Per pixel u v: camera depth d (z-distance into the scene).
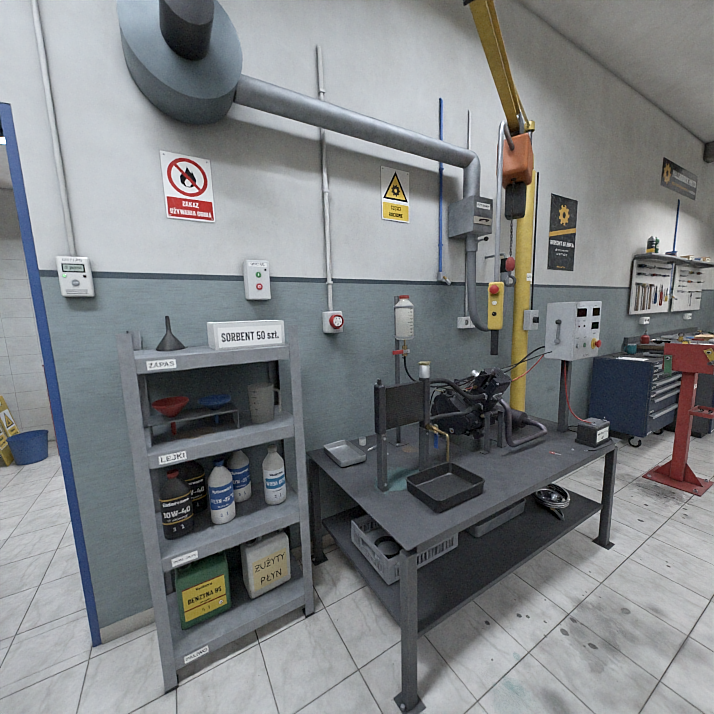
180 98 1.124
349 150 1.646
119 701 1.124
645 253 3.341
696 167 4.110
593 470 2.590
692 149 3.977
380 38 1.666
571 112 2.595
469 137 2.039
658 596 1.460
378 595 1.247
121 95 1.167
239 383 1.492
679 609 1.395
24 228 1.079
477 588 1.258
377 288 1.825
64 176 1.114
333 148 1.601
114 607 1.332
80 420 1.209
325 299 1.668
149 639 1.338
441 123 1.910
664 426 3.355
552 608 1.418
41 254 1.105
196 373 1.394
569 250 2.795
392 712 1.069
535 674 1.166
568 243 2.775
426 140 1.694
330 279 1.646
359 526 1.536
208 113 1.227
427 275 2.004
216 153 1.342
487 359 2.392
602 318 3.251
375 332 1.851
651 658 1.206
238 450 1.403
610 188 3.048
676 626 1.322
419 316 2.007
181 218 1.301
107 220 1.185
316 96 1.529
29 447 3.005
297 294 1.588
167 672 1.136
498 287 1.416
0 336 3.312
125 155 1.192
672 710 1.051
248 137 1.398
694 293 4.489
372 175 1.730
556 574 1.597
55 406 1.169
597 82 2.740
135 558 1.352
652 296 3.749
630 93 3.046
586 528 1.920
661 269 3.798
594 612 1.394
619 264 3.313
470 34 1.970
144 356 1.042
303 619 1.406
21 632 1.386
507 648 1.258
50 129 1.084
